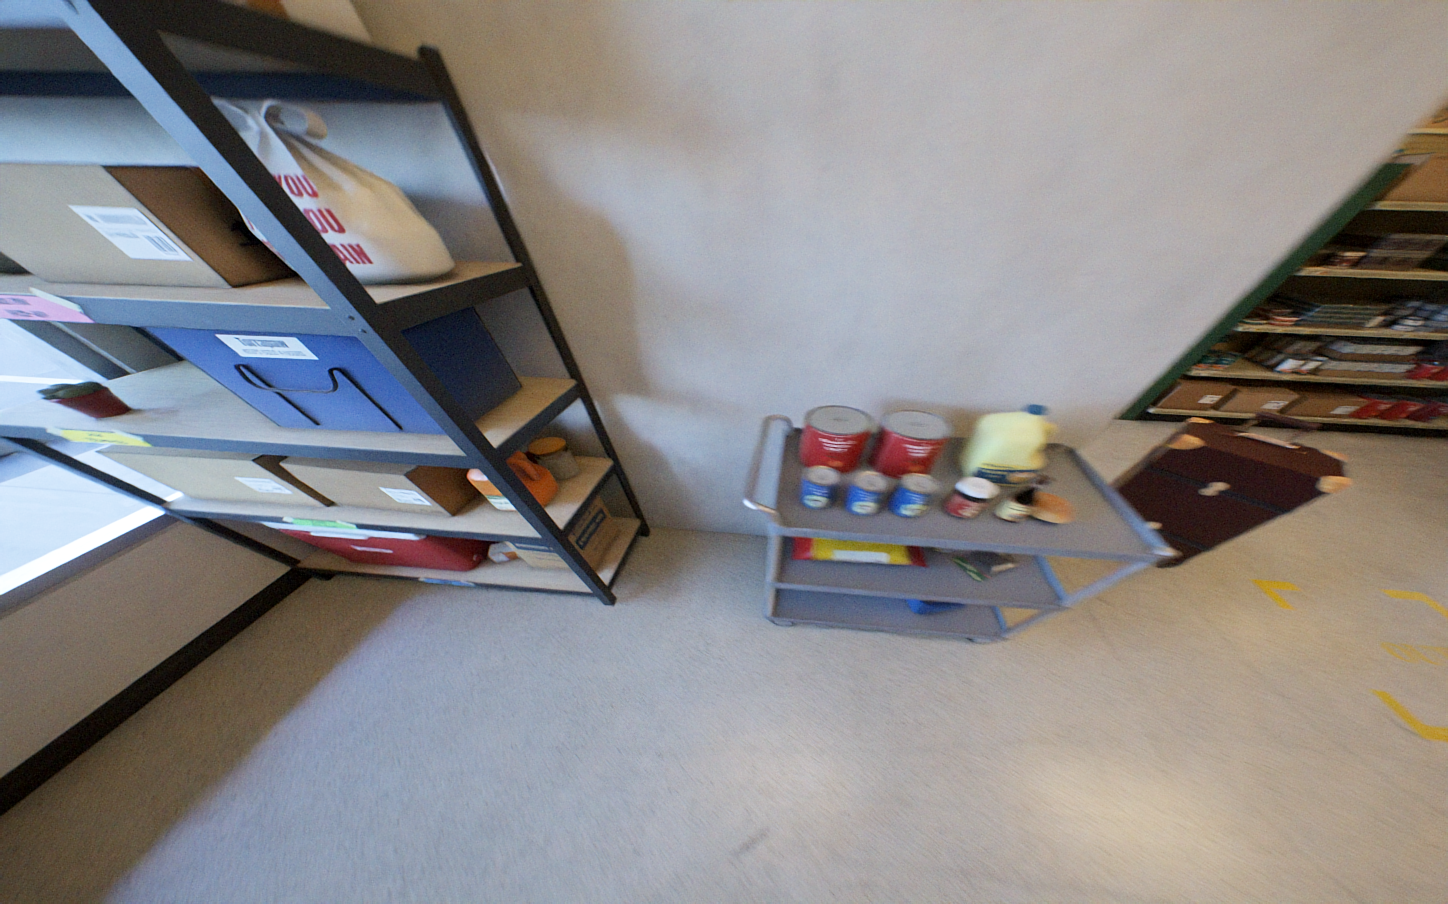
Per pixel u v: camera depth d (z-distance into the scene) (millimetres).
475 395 868
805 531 806
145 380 1018
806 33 559
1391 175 1618
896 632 1410
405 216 586
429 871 901
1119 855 947
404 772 1050
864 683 1263
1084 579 1620
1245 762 1108
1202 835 980
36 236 547
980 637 1259
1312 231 1793
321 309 526
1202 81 563
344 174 536
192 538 1224
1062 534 830
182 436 813
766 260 814
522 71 617
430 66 580
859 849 946
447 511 1084
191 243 552
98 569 1061
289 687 1217
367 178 557
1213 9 512
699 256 820
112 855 912
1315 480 1181
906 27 547
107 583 1078
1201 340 2250
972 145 641
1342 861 946
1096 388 994
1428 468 2344
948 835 970
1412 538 1856
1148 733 1162
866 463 1028
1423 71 538
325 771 1048
